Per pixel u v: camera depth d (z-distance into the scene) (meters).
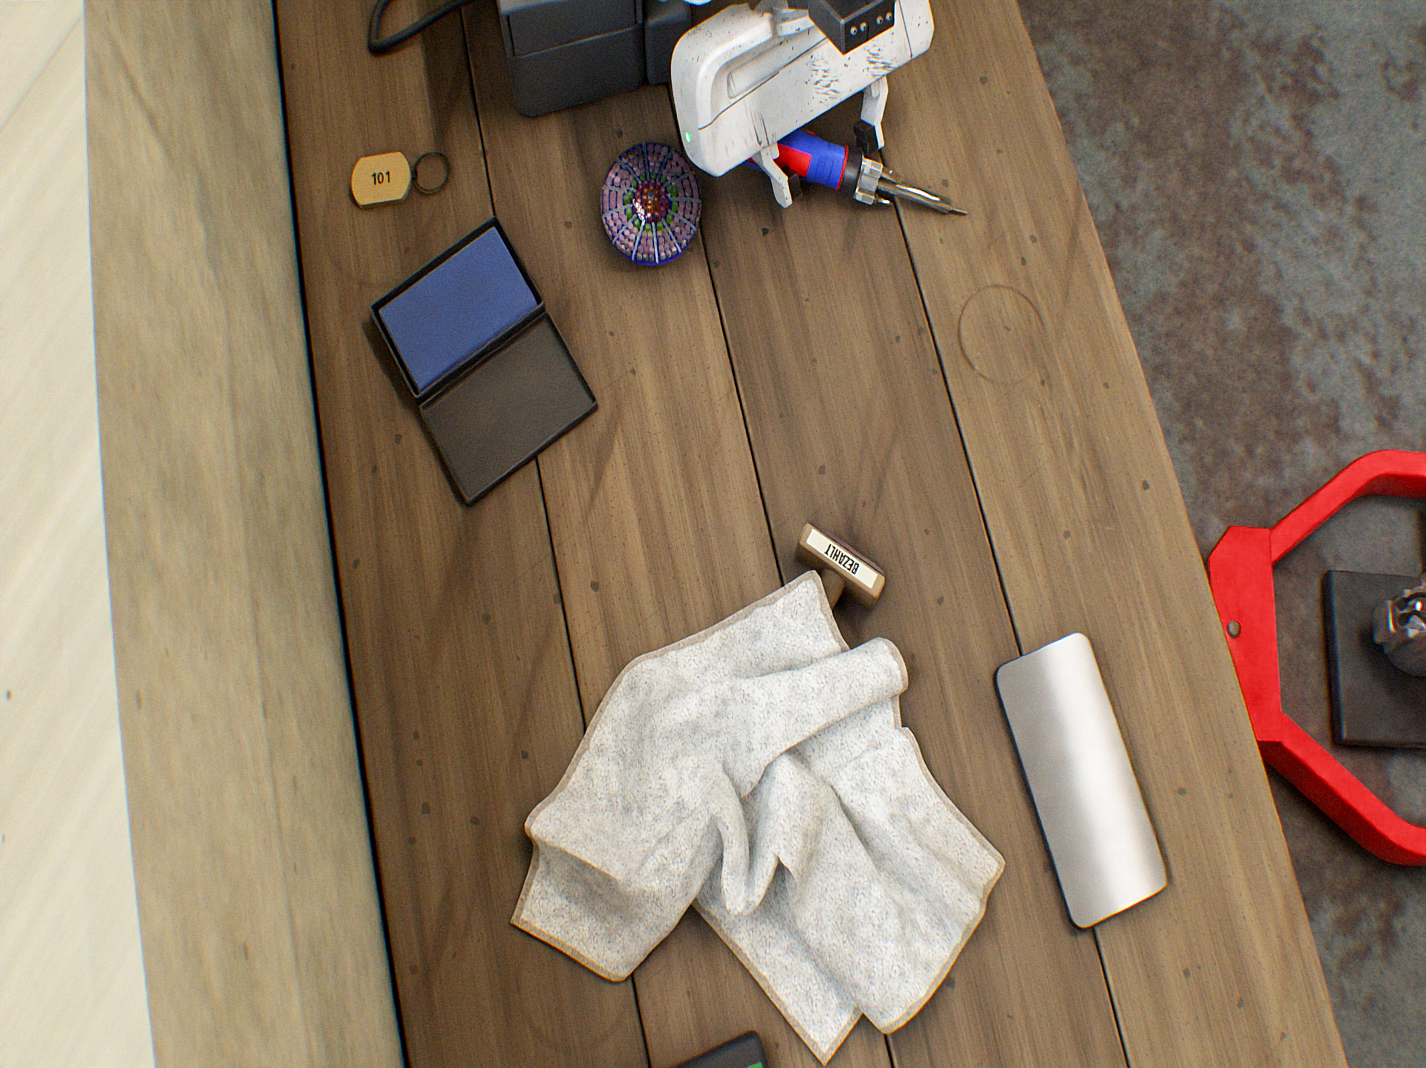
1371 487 1.682
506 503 0.879
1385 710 1.601
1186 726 0.848
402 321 0.900
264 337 0.785
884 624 0.863
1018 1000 0.794
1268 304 1.810
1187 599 0.874
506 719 0.836
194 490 0.580
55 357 0.476
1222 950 0.805
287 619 0.715
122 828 0.425
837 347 0.921
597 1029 0.781
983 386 0.915
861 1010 0.780
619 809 0.812
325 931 0.662
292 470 0.800
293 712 0.689
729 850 0.761
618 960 0.783
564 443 0.892
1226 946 0.806
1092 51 1.927
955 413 0.911
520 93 0.936
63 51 0.517
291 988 0.579
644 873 0.759
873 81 0.908
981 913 0.777
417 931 0.794
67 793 0.428
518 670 0.845
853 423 0.904
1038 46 1.925
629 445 0.894
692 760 0.815
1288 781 1.608
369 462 0.884
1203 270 1.822
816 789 0.786
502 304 0.906
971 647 0.860
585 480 0.885
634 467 0.889
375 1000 0.742
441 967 0.789
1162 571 0.879
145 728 0.461
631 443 0.894
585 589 0.863
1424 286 1.831
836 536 0.879
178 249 0.621
